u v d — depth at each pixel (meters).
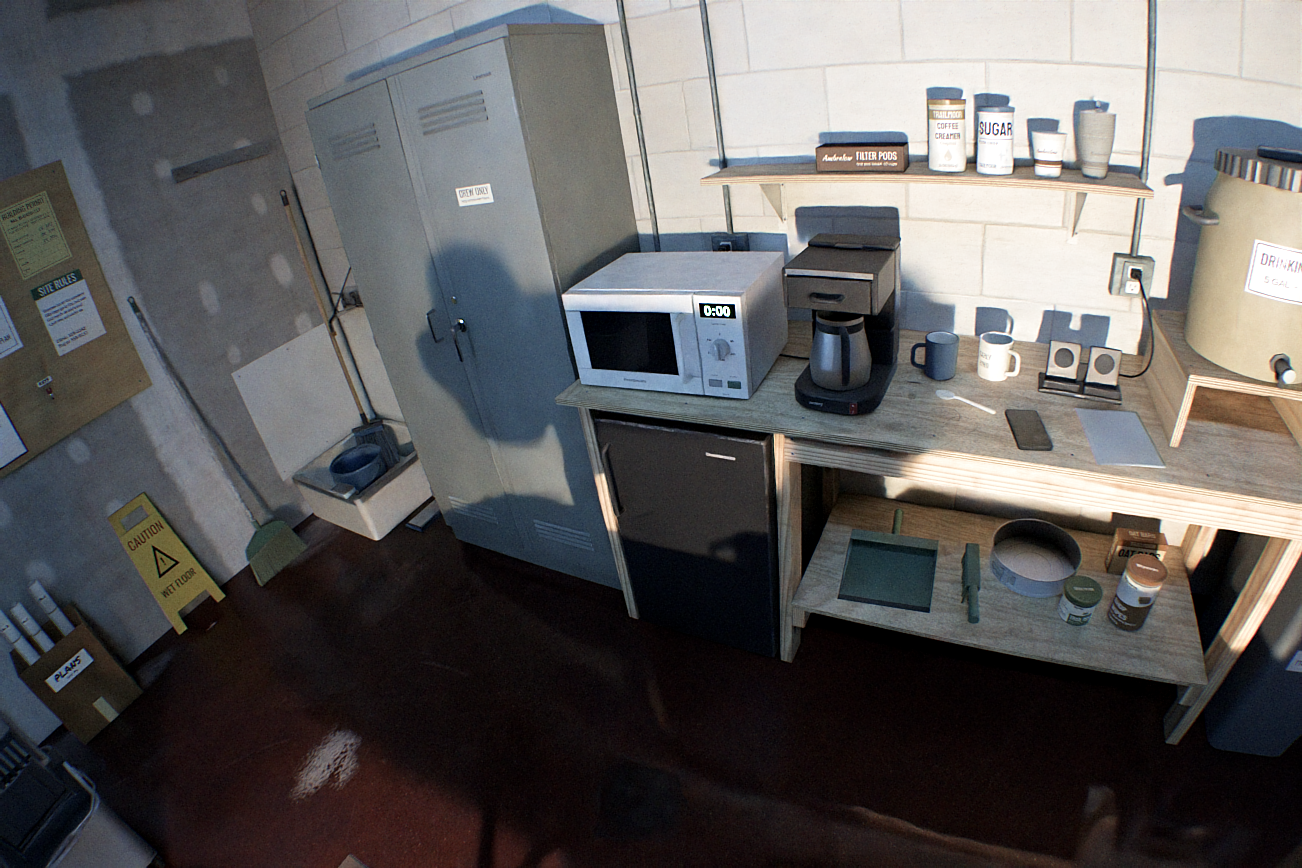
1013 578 1.531
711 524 1.622
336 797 1.572
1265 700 1.067
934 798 1.361
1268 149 0.762
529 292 1.635
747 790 1.488
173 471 2.270
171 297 2.156
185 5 1.862
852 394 1.295
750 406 1.403
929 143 1.236
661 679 1.852
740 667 1.846
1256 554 1.202
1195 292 0.969
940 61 1.239
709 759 1.587
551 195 1.507
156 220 2.028
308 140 2.368
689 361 1.417
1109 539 1.622
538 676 1.922
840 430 1.263
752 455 1.435
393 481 2.699
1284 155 0.749
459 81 1.365
